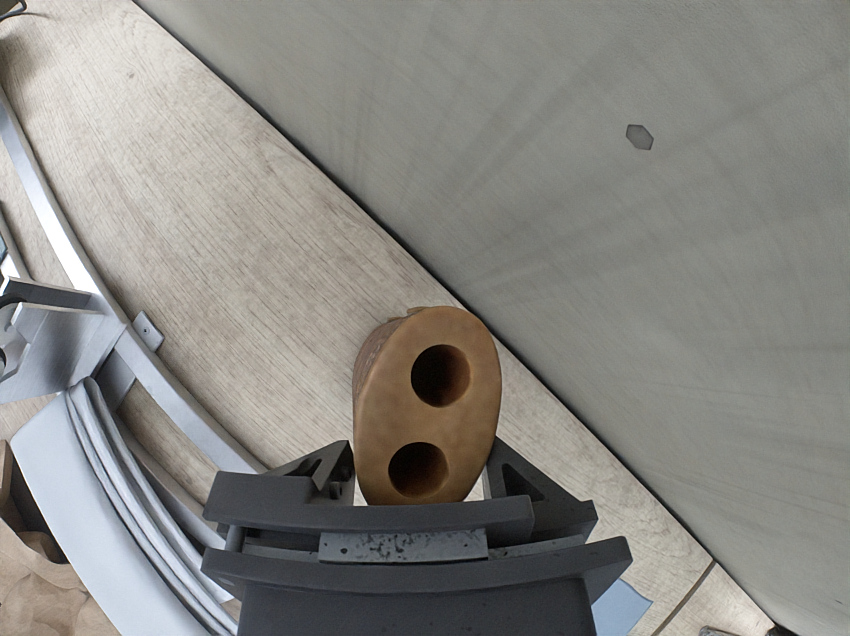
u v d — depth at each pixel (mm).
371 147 201
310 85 184
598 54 69
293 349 271
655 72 62
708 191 75
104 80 233
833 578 130
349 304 282
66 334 171
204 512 83
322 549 80
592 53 70
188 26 220
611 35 62
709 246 88
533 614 64
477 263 230
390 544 82
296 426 268
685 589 349
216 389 256
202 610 192
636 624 330
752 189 64
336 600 69
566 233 140
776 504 146
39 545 152
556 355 254
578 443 316
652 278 120
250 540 89
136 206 245
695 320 116
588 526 105
